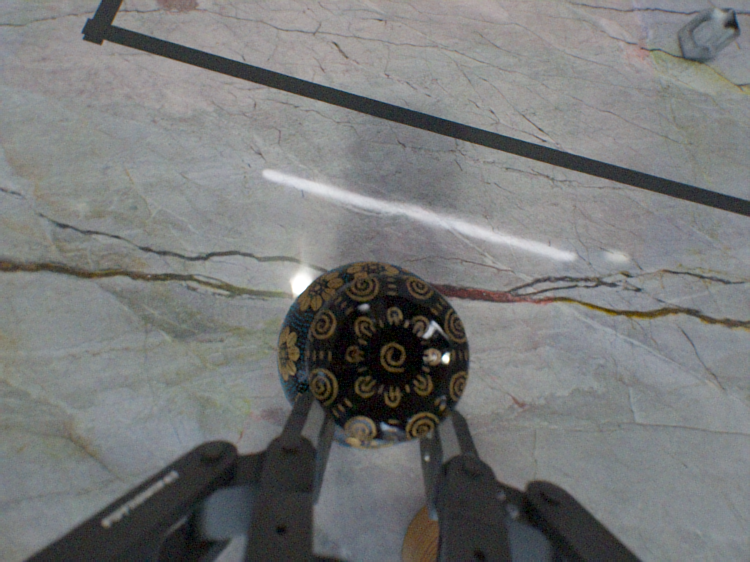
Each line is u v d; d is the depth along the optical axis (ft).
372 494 0.734
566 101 0.954
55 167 0.804
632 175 0.928
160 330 0.758
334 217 0.838
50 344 0.736
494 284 0.841
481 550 0.233
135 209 0.802
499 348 0.814
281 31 0.919
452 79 0.936
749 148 0.974
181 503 0.265
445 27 0.965
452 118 0.915
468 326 0.817
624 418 0.809
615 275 0.872
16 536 0.671
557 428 0.792
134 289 0.769
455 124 0.912
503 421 0.784
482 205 0.877
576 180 0.912
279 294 0.794
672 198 0.926
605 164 0.927
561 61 0.976
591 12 1.015
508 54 0.966
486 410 0.785
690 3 1.051
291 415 0.407
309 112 0.883
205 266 0.791
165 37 0.887
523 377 0.806
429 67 0.937
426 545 0.634
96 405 0.722
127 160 0.821
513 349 0.816
